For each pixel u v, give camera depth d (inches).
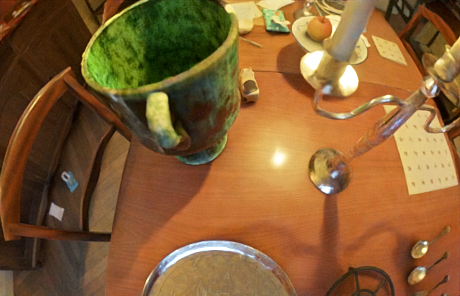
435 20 20.17
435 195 14.45
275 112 19.35
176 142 7.13
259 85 20.88
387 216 14.39
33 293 32.47
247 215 15.47
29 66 33.89
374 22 27.26
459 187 14.25
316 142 17.81
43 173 42.15
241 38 23.44
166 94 6.67
